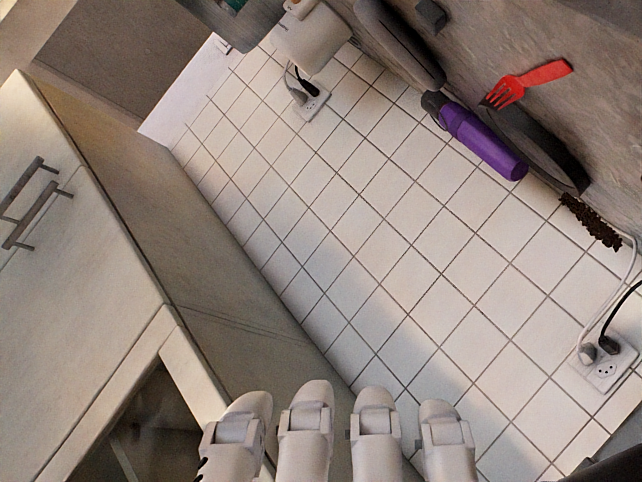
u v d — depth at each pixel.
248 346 0.886
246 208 1.271
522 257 1.000
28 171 0.942
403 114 1.169
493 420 0.951
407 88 1.183
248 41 1.164
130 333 0.803
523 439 0.927
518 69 0.519
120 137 1.229
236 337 0.879
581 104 0.479
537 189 1.020
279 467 0.138
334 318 1.108
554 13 0.351
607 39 0.331
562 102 0.513
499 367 0.969
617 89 0.391
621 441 0.660
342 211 1.164
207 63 1.481
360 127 1.203
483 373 0.976
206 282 0.957
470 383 0.980
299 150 1.253
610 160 0.569
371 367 1.054
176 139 1.435
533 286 0.981
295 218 1.207
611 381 0.893
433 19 0.517
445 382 0.996
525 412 0.936
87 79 3.297
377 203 1.136
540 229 1.000
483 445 0.948
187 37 3.545
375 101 1.206
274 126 1.304
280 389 0.852
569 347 0.936
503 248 1.016
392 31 0.663
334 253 1.145
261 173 1.280
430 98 0.918
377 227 1.122
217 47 1.483
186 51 3.594
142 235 0.911
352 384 1.060
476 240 1.038
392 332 1.055
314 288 1.143
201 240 1.097
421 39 0.701
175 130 1.460
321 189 1.199
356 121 1.211
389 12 0.655
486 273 1.016
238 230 1.263
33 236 0.958
